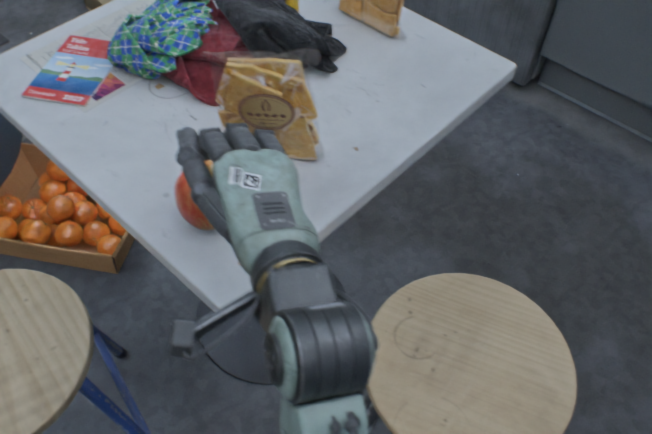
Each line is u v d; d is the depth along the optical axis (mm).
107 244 1562
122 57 895
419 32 1011
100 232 1599
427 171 1824
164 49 883
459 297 1008
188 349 488
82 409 1363
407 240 1664
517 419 881
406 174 1816
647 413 1370
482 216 1719
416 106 896
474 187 1786
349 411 467
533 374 925
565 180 1807
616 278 1594
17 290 1008
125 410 1362
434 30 1015
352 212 793
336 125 869
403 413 885
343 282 1578
